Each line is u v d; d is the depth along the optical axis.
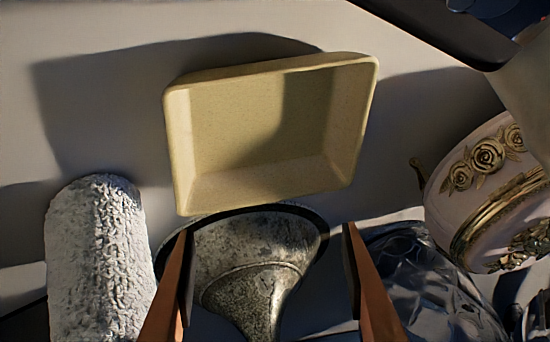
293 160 0.316
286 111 0.288
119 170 0.300
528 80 0.192
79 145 0.280
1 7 0.217
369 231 0.401
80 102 0.261
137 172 0.304
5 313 0.375
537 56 0.190
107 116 0.271
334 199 0.363
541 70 0.188
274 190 0.313
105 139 0.282
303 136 0.305
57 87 0.252
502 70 0.204
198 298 0.364
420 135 0.335
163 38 0.246
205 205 0.307
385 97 0.305
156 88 0.266
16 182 0.289
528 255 0.320
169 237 0.350
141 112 0.274
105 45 0.242
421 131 0.333
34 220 0.313
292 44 0.265
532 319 0.406
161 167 0.306
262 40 0.260
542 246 0.309
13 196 0.296
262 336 0.344
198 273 0.352
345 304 0.478
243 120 0.286
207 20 0.245
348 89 0.278
